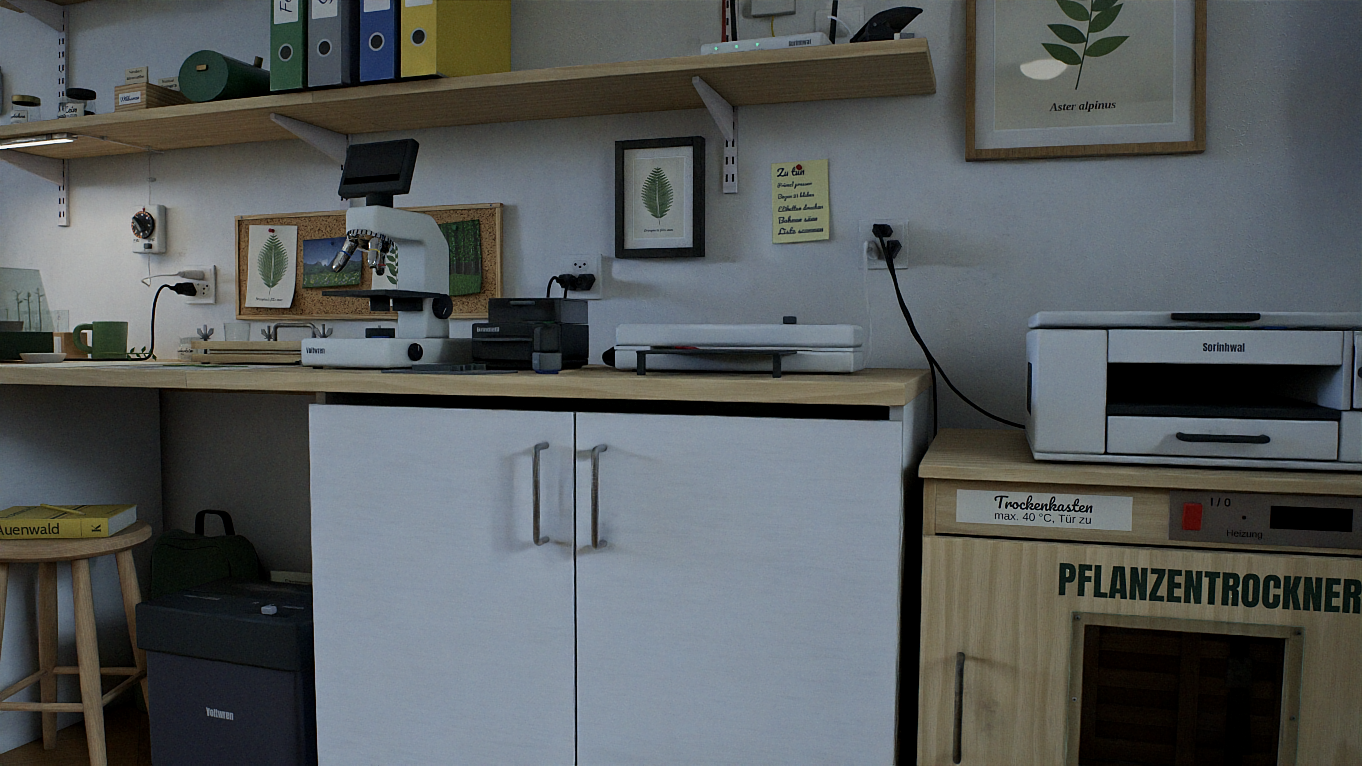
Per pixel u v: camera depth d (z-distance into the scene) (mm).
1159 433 1150
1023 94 1644
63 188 2303
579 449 1317
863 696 1218
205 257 2196
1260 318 1162
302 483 2144
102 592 2068
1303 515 1075
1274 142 1551
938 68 1704
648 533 1293
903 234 1728
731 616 1264
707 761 1284
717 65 1541
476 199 1984
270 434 2164
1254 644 1382
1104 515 1141
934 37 1703
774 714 1253
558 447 1326
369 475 1418
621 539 1305
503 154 1961
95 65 2272
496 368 1635
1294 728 1073
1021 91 1645
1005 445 1408
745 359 1432
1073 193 1648
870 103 1742
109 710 2081
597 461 1275
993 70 1657
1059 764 1152
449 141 1996
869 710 1216
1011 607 1161
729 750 1274
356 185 1593
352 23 1747
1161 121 1582
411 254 1681
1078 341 1174
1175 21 1567
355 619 1438
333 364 1543
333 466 1436
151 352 2083
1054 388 1185
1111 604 1127
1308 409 1107
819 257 1782
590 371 1507
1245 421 1122
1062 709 1148
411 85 1706
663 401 1840
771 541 1244
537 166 1940
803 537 1231
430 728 1408
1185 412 1142
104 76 2265
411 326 1687
